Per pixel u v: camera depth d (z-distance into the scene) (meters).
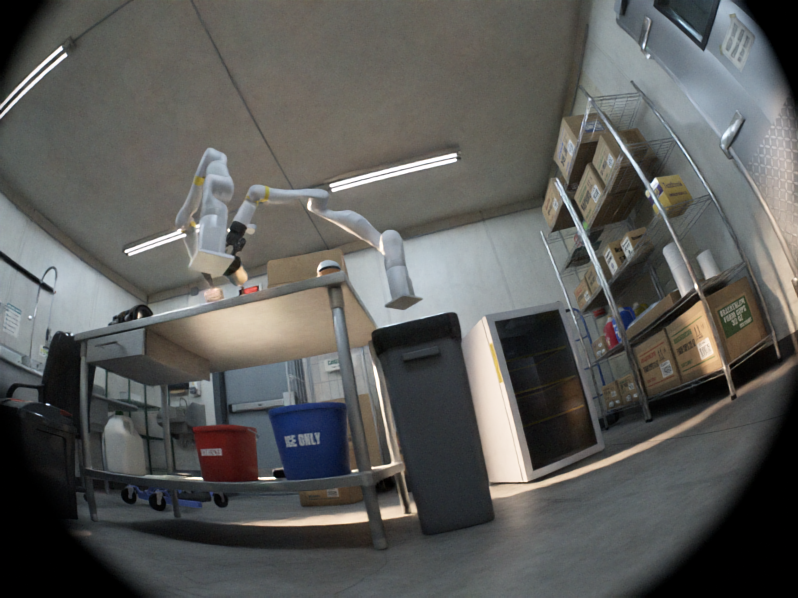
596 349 2.692
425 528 0.975
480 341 1.904
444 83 2.710
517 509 1.015
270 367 3.912
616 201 2.172
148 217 3.243
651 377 1.799
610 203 2.163
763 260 1.165
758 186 1.053
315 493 2.213
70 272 3.062
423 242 4.224
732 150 1.175
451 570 0.589
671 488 0.560
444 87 2.744
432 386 1.182
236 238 1.615
